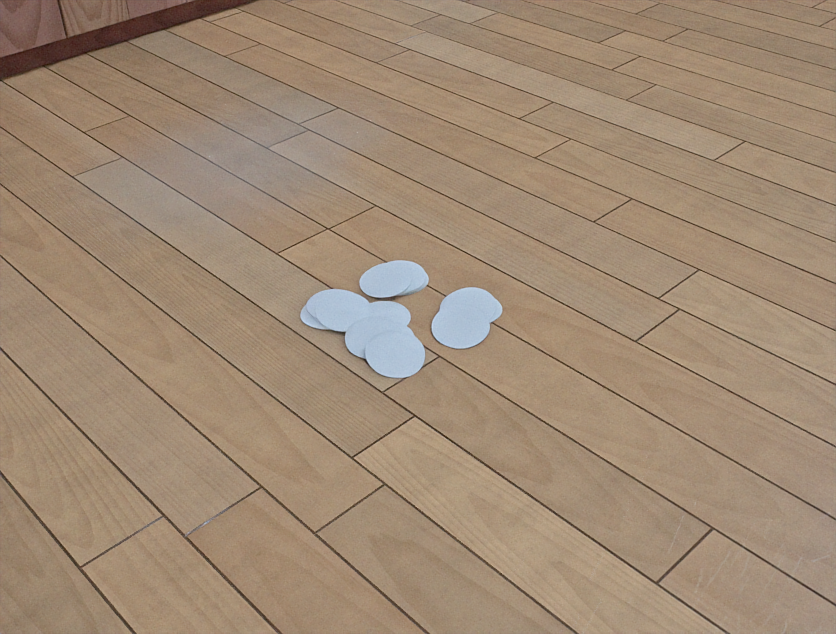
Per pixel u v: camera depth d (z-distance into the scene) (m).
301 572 0.730
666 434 0.837
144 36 1.665
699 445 0.825
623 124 1.328
